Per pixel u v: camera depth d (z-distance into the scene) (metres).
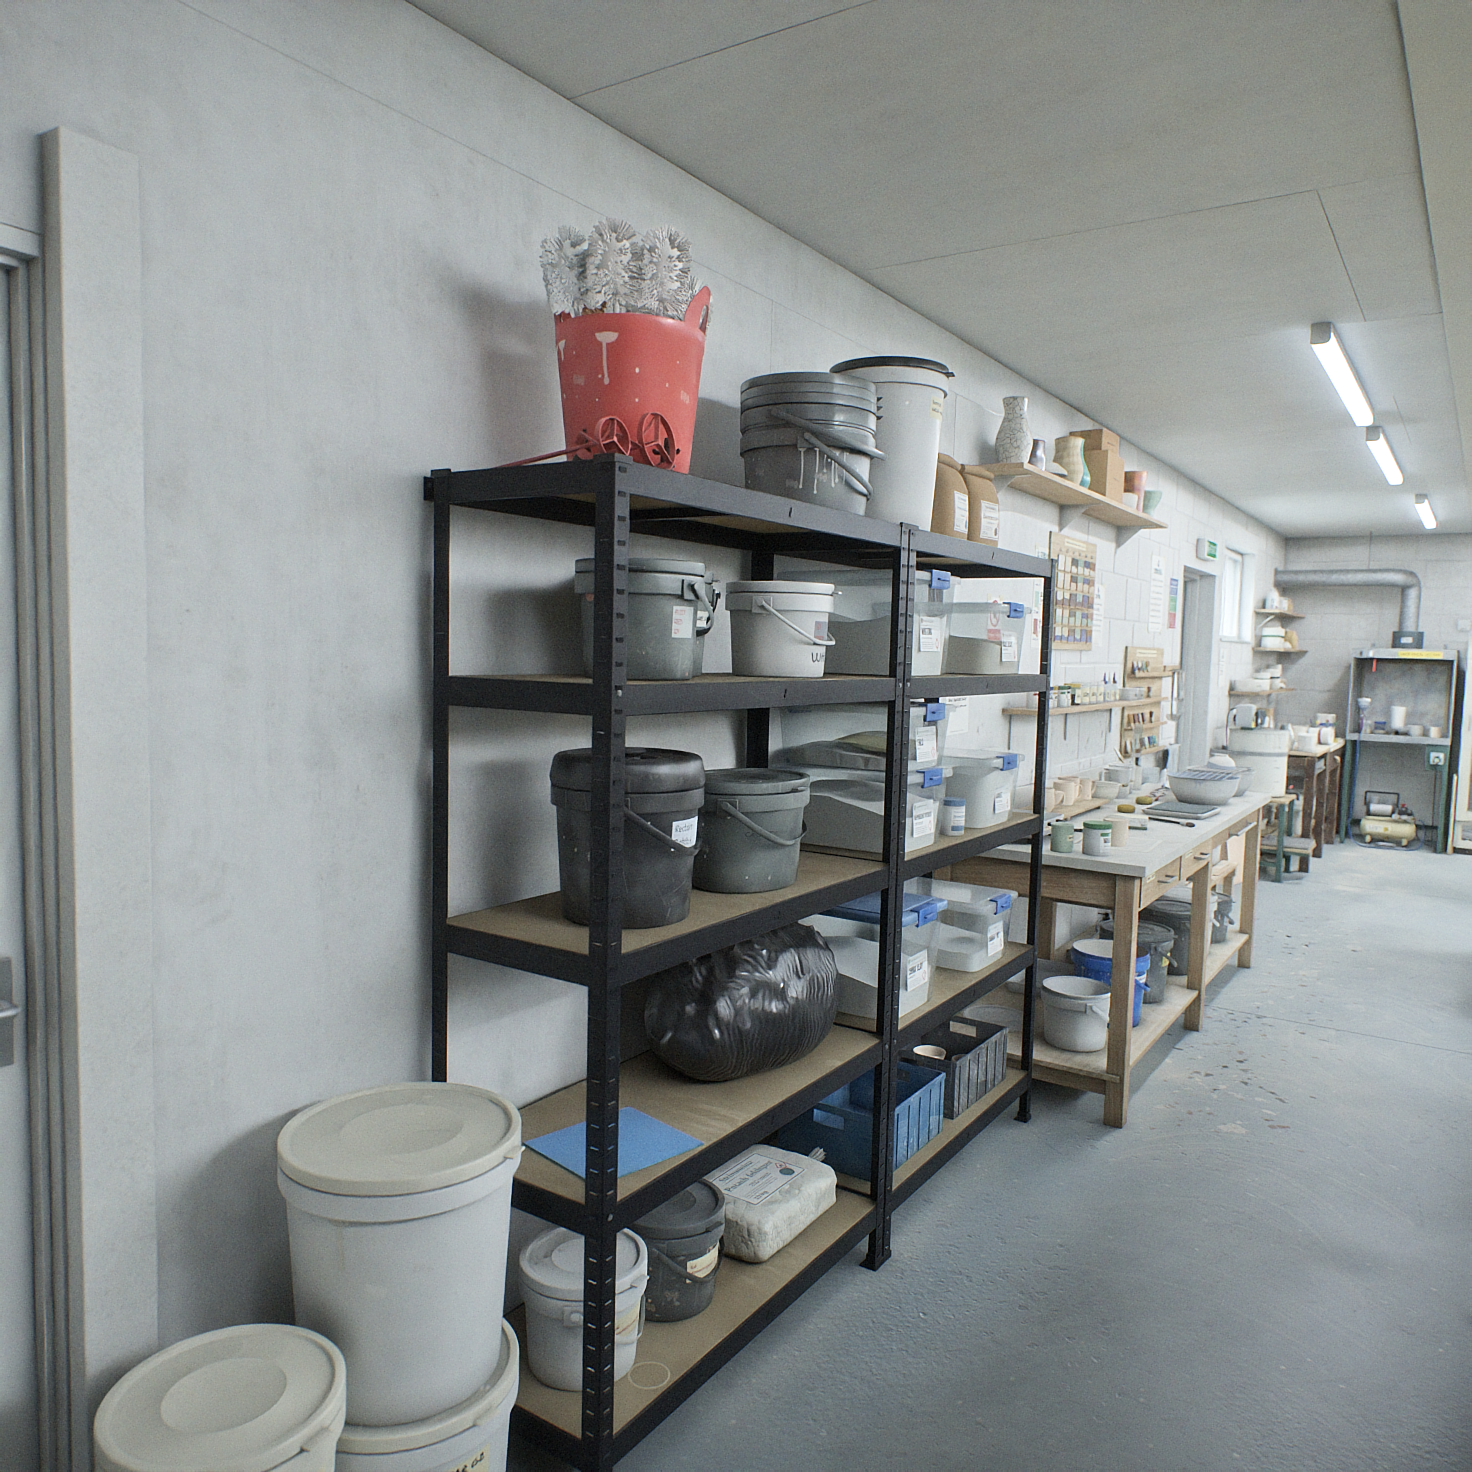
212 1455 1.352
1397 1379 2.397
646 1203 1.966
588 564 1.996
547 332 2.253
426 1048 2.112
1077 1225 3.011
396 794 2.015
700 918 2.126
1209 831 4.313
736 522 2.608
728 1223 2.499
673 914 2.067
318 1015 1.909
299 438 1.807
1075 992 4.024
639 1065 2.524
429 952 2.103
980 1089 3.436
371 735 1.962
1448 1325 2.597
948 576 2.875
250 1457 1.343
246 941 1.787
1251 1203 3.156
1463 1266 2.854
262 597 1.772
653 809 1.996
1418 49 1.968
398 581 1.988
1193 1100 3.880
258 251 1.728
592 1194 1.870
